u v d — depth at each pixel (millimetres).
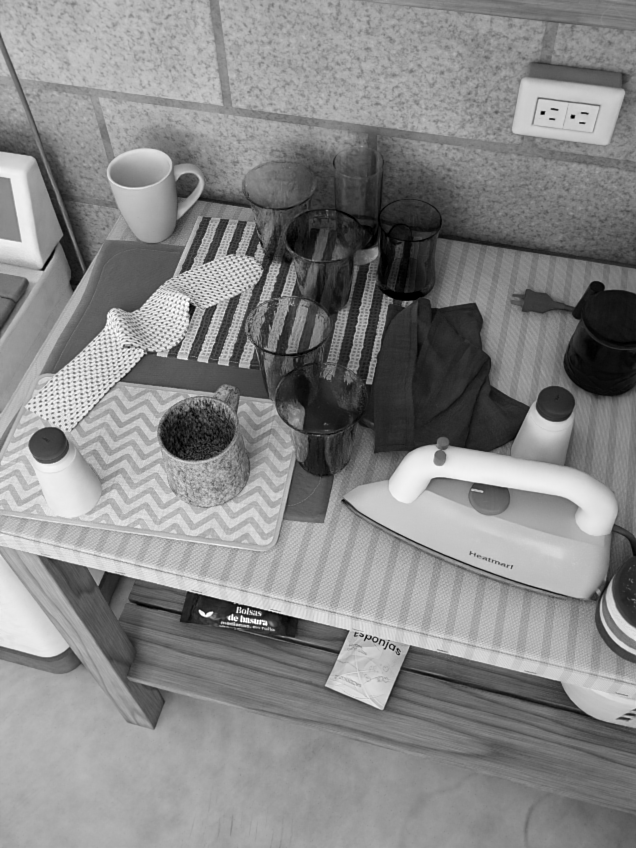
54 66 1140
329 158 1144
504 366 1032
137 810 1555
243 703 1387
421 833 1519
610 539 814
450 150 1083
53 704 1674
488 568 855
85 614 1195
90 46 1099
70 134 1231
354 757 1599
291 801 1556
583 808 1536
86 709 1667
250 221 1202
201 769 1594
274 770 1589
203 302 1099
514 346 1051
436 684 1396
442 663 1417
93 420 996
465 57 977
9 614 1436
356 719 1366
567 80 935
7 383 1207
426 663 1418
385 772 1582
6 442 981
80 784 1584
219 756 1607
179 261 1152
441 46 974
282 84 1070
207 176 1227
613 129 953
